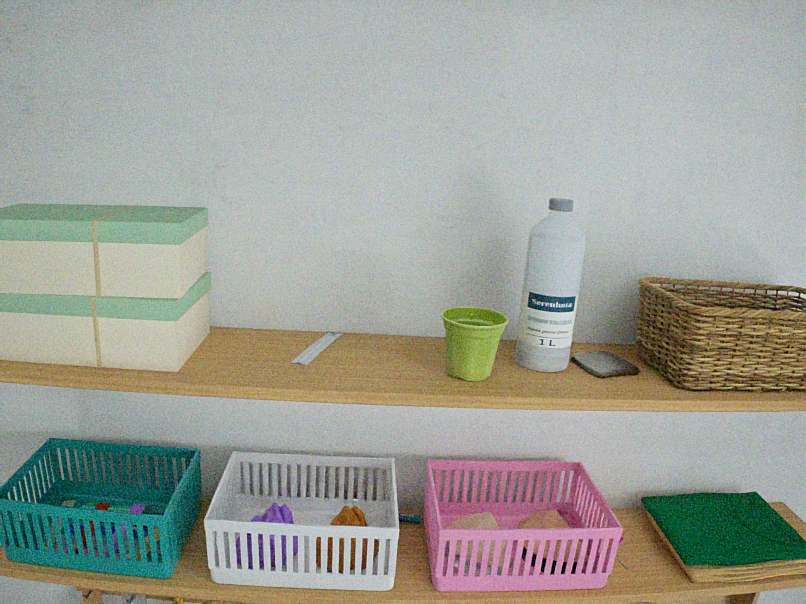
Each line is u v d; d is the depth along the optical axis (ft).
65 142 2.899
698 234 3.179
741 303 3.134
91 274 2.410
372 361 2.824
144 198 2.998
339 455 3.433
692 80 2.957
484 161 3.029
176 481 3.438
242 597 2.730
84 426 3.321
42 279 2.389
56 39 2.760
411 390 2.519
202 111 2.899
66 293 2.418
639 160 3.059
